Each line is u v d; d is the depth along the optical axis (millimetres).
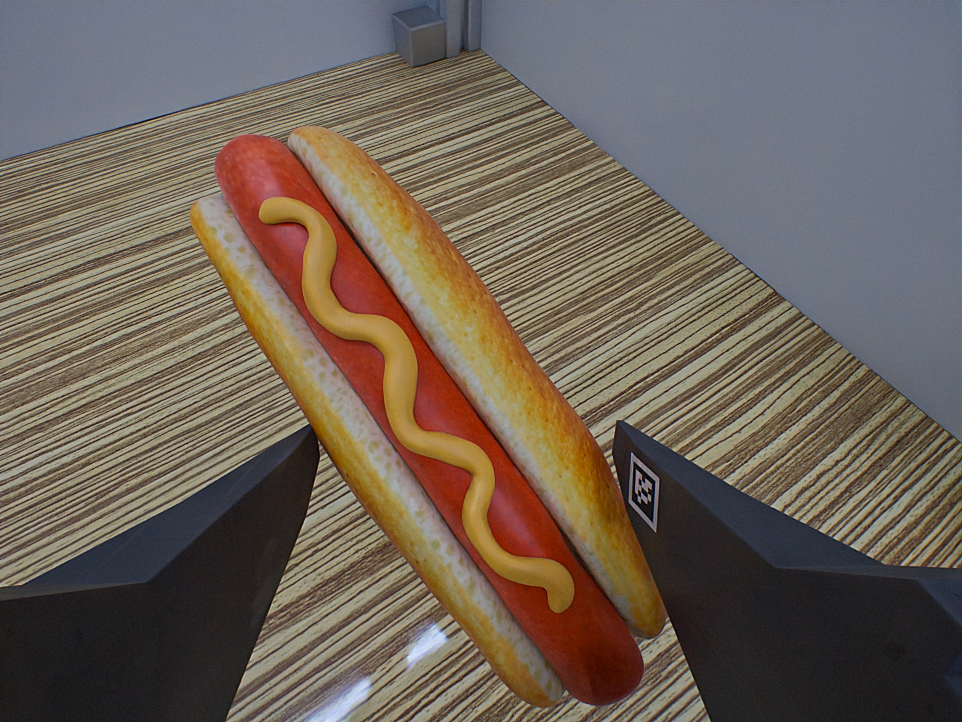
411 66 496
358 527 255
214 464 270
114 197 378
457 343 109
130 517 253
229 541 85
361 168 113
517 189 402
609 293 347
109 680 62
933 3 221
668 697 222
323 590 239
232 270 109
